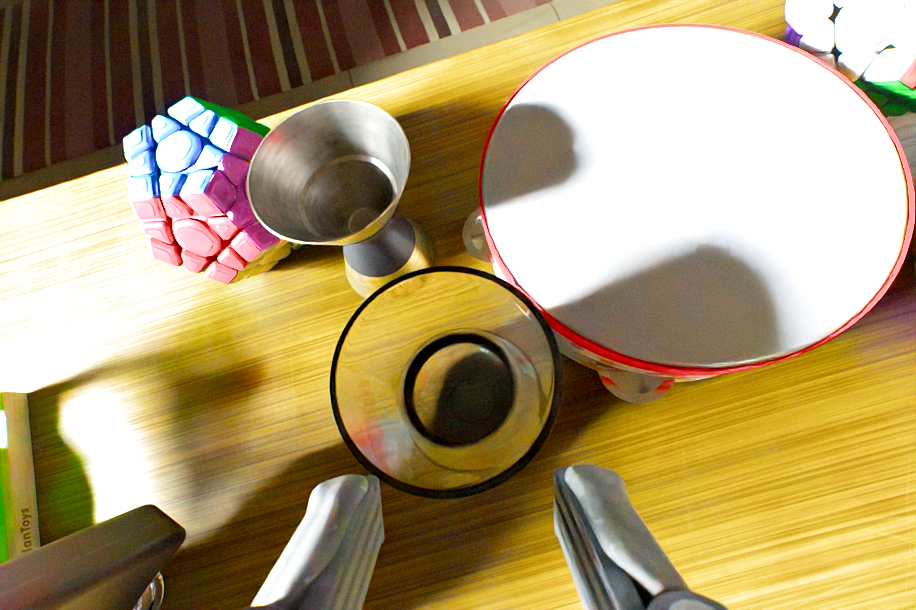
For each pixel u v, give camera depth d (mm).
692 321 148
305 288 222
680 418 181
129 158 173
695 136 170
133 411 214
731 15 239
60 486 207
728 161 165
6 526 193
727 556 164
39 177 1303
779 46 177
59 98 1388
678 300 151
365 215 183
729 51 179
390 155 159
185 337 223
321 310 217
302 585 63
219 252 186
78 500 204
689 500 171
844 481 167
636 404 185
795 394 178
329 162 169
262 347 215
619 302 154
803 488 168
